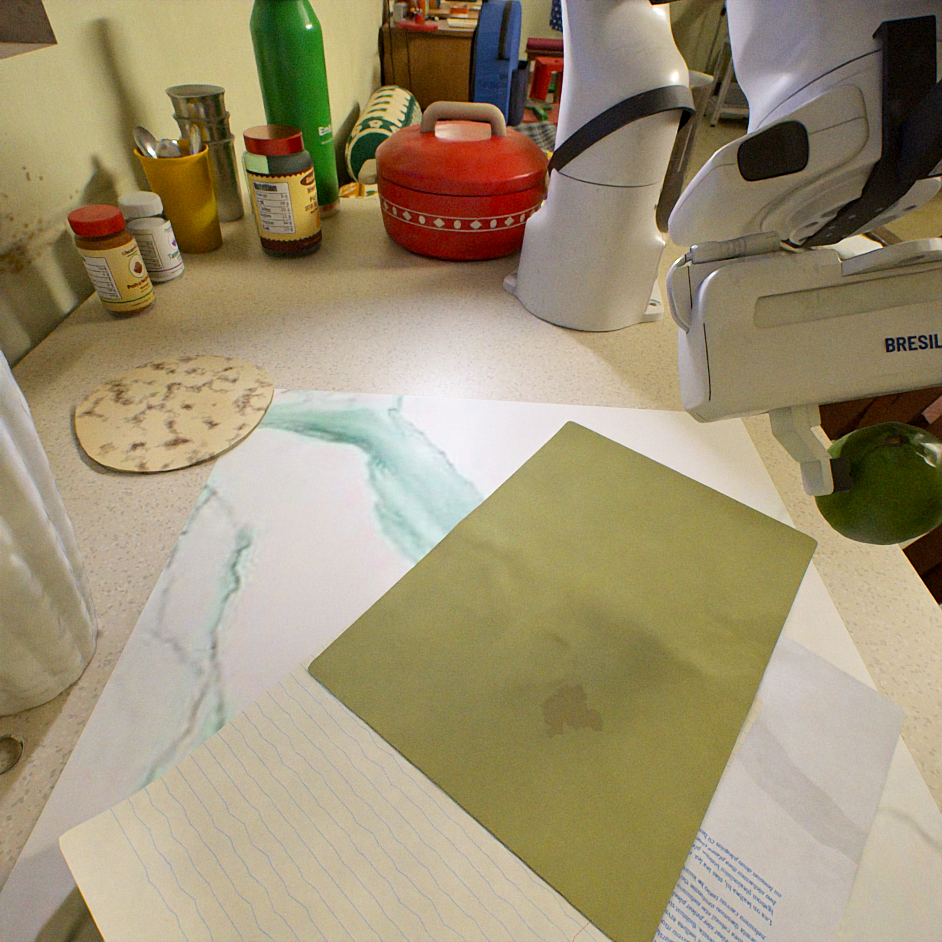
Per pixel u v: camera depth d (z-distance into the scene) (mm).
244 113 1038
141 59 714
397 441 457
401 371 529
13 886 241
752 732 301
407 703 304
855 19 247
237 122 1010
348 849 255
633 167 495
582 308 583
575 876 251
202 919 235
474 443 459
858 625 352
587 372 541
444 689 310
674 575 372
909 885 255
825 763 291
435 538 388
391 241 743
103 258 530
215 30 907
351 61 1870
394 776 278
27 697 280
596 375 538
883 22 236
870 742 299
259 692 306
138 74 710
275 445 448
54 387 492
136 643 323
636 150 485
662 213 714
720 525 406
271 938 232
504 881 249
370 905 241
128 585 352
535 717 301
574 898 245
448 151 636
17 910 236
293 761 281
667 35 479
